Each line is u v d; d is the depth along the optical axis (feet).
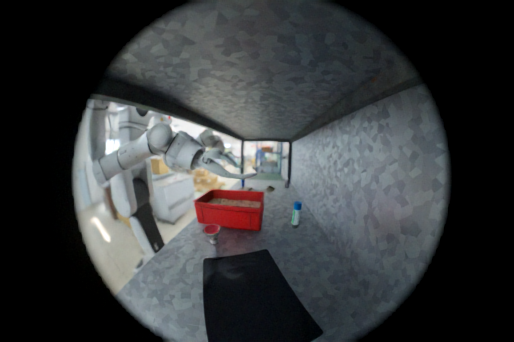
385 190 0.402
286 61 0.399
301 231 1.148
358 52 0.194
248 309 0.370
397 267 0.185
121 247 2.231
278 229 1.203
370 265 0.370
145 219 1.204
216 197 1.639
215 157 0.870
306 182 1.932
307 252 0.838
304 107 0.991
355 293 0.348
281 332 0.225
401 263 0.173
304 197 1.998
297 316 0.311
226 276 0.590
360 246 0.518
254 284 0.548
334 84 0.512
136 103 0.378
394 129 0.310
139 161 0.797
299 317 0.303
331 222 0.983
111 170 0.562
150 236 1.220
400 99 0.211
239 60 0.398
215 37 0.223
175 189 5.642
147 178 1.322
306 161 1.961
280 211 1.627
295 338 0.178
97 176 0.426
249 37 0.248
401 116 0.242
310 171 1.743
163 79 0.389
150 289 0.294
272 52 0.342
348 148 0.771
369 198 0.528
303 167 2.148
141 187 1.196
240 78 0.568
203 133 2.154
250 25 0.184
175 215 5.506
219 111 1.149
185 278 0.503
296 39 0.243
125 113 0.695
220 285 0.511
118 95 0.216
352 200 0.707
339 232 0.813
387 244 0.309
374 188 0.492
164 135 0.805
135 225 1.039
